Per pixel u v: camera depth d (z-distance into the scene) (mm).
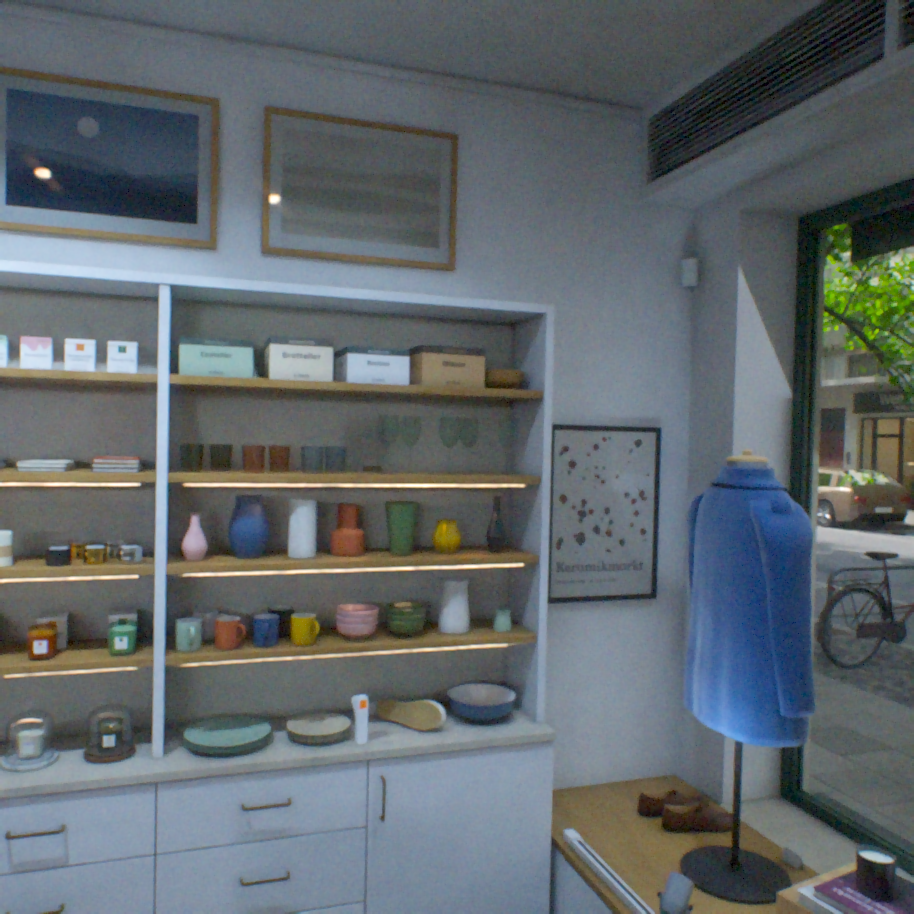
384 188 2930
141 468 2627
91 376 2393
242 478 2538
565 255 3188
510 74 2997
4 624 2589
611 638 3299
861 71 2323
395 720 2819
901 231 3119
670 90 3093
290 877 2523
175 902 2416
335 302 2716
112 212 2647
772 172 2904
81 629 2660
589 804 3109
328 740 2602
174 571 2481
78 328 2633
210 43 2739
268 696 2858
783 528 2332
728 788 3151
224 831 2456
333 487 2911
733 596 2455
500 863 2747
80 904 2333
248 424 2811
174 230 2708
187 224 2721
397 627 2758
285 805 2473
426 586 3031
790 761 3180
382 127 2914
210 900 2448
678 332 3360
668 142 3199
